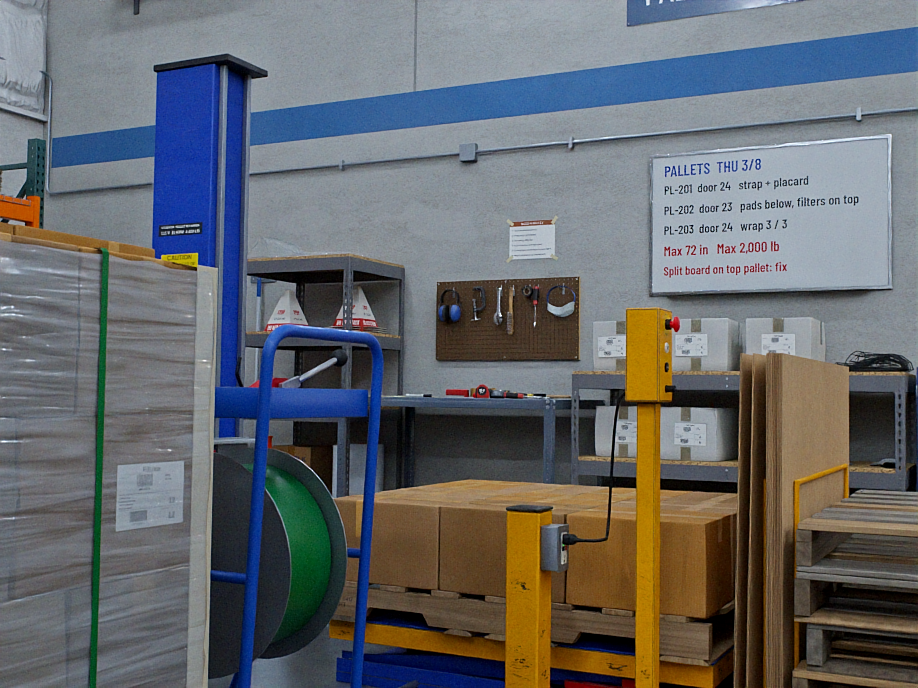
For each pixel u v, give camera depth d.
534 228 6.256
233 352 4.761
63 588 1.584
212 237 4.644
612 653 3.064
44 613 1.557
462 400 5.515
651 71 5.989
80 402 1.617
